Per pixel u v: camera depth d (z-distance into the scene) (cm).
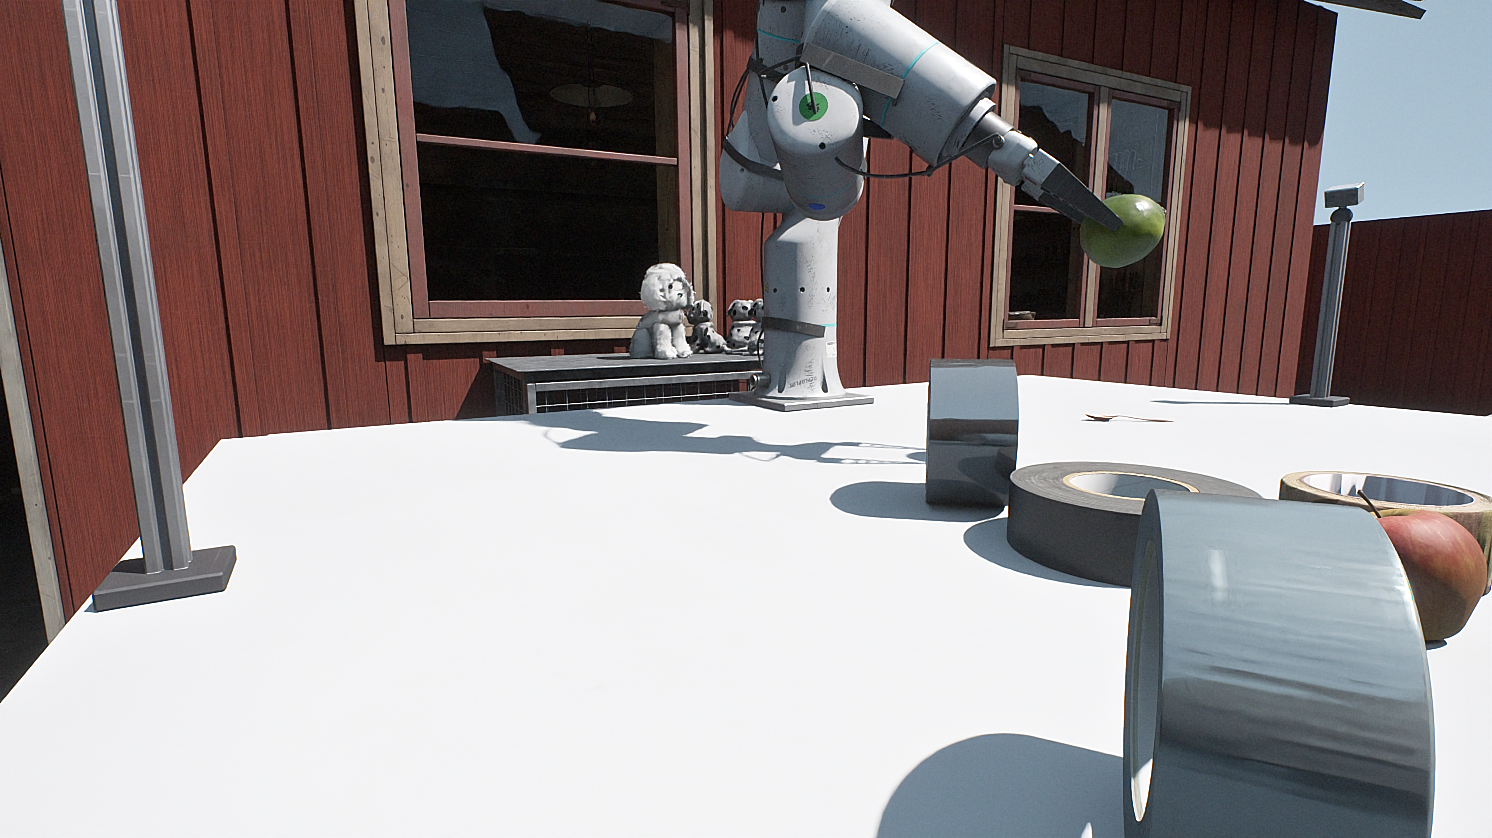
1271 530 17.7
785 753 26.4
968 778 24.9
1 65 153.4
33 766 26.0
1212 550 17.5
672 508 58.8
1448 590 32.6
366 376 194.2
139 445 40.7
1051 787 24.4
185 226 171.7
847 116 72.6
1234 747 15.5
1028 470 51.8
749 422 102.4
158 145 167.3
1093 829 22.4
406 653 34.3
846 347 267.7
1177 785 16.0
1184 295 359.9
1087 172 316.9
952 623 37.0
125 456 172.3
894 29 72.1
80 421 167.6
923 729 27.8
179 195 170.4
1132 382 351.1
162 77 166.0
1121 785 24.5
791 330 116.1
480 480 68.9
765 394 119.1
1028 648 34.3
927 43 71.8
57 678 32.2
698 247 233.7
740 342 227.5
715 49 227.7
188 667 33.1
